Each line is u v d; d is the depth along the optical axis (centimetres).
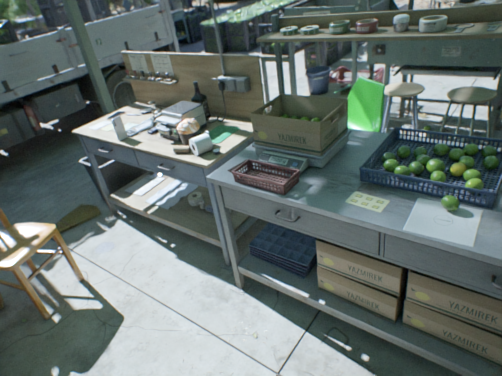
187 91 281.2
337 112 181.2
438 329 163.8
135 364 203.2
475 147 168.2
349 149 195.4
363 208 152.4
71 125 552.4
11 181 421.2
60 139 510.0
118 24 473.4
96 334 224.1
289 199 165.5
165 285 248.6
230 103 260.4
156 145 243.5
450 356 160.9
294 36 190.2
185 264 262.5
